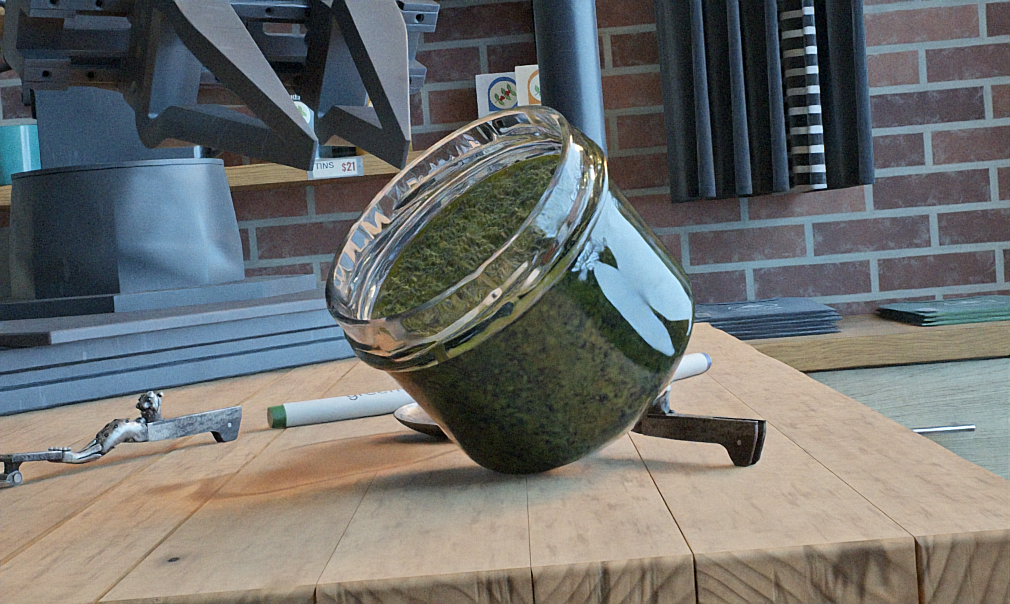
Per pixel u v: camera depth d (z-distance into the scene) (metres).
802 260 2.746
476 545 0.338
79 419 0.666
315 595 0.312
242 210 2.775
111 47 0.547
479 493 0.403
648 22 2.737
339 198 2.769
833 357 2.331
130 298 0.850
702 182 2.279
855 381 2.351
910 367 2.348
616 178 2.751
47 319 0.828
